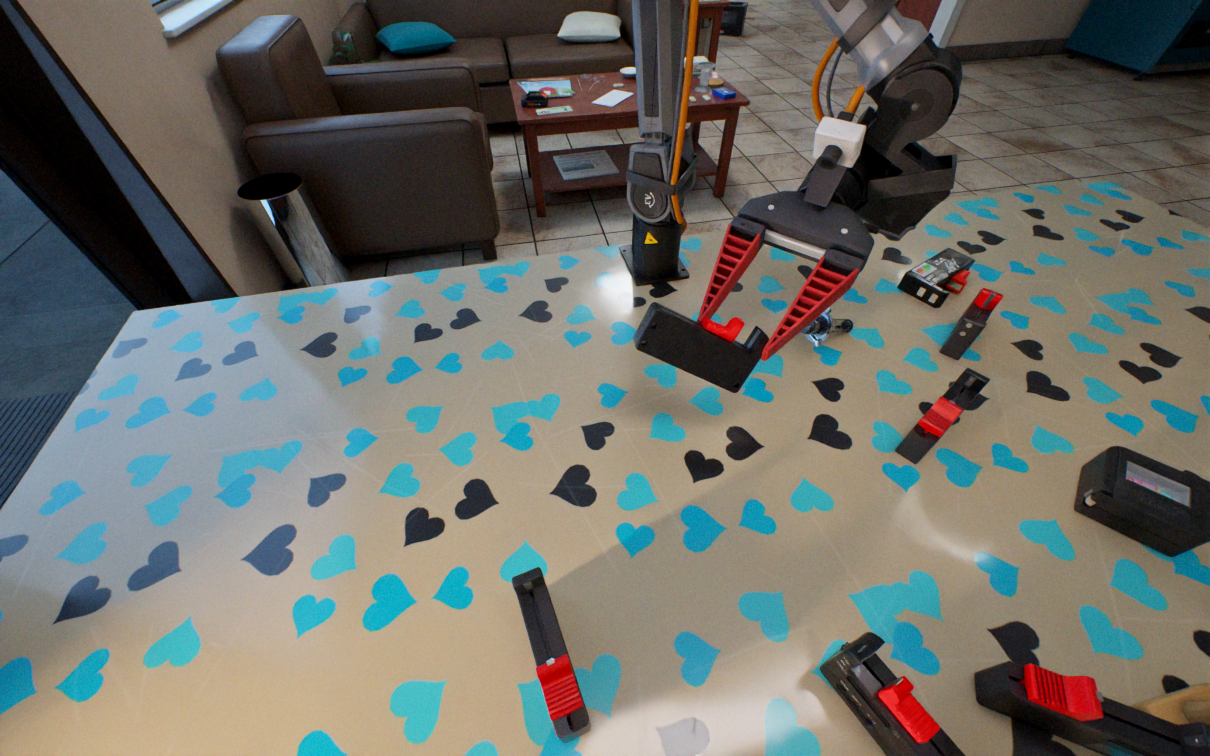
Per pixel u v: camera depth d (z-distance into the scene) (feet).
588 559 1.335
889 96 1.325
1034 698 0.985
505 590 1.280
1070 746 1.048
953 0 12.150
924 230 2.477
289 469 1.539
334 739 1.067
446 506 1.447
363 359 1.873
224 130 5.206
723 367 1.390
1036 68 12.760
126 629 1.223
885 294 2.122
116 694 1.127
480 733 1.072
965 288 2.147
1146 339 1.915
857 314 2.032
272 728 1.081
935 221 2.536
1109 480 1.362
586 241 7.226
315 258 5.512
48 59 3.297
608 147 8.529
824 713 1.092
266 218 5.034
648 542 1.366
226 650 1.188
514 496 1.468
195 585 1.295
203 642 1.201
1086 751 1.042
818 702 1.106
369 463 1.552
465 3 9.600
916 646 1.182
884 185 1.493
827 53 1.412
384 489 1.487
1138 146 9.375
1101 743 1.002
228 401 1.733
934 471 1.515
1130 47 11.922
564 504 1.448
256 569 1.323
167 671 1.159
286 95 5.252
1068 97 11.252
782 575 1.301
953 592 1.268
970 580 1.288
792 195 1.500
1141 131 9.870
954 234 2.449
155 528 1.406
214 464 1.554
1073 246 2.367
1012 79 12.165
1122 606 1.241
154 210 4.131
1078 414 1.663
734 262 1.457
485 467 1.538
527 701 1.112
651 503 1.448
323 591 1.282
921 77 1.266
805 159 9.109
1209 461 1.532
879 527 1.391
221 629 1.221
